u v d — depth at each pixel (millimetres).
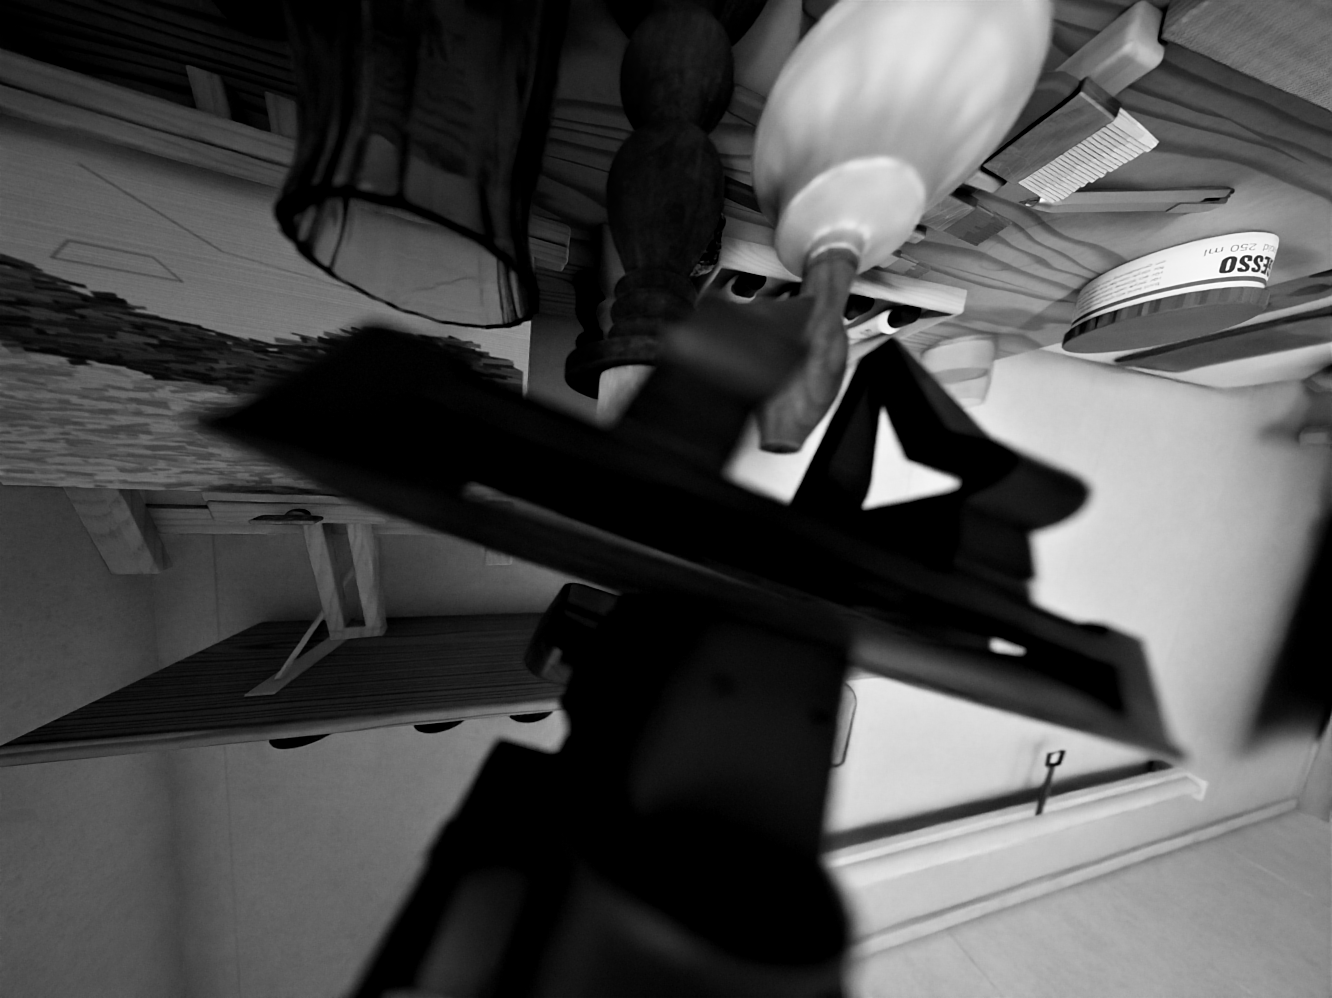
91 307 180
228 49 172
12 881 306
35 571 306
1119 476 770
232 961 477
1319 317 464
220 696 286
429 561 461
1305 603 1071
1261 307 251
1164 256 265
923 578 50
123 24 165
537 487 62
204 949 466
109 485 215
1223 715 1054
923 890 827
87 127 142
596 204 256
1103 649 57
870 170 94
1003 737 812
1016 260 289
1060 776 893
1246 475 889
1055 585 774
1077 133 164
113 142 148
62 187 161
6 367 181
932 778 773
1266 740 1151
